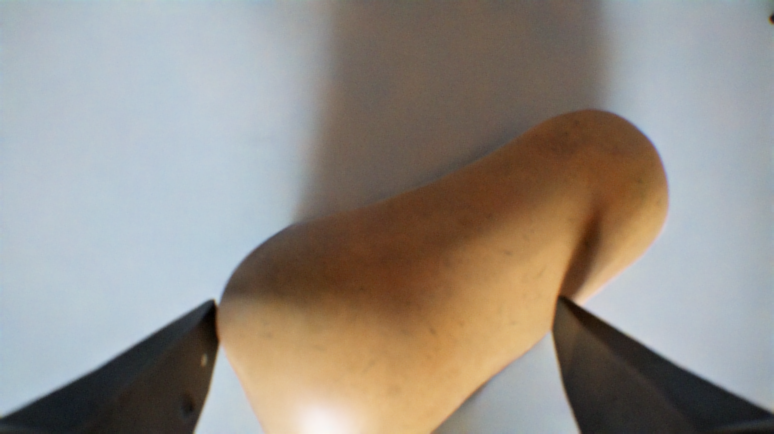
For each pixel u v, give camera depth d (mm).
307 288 102
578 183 127
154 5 179
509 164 131
